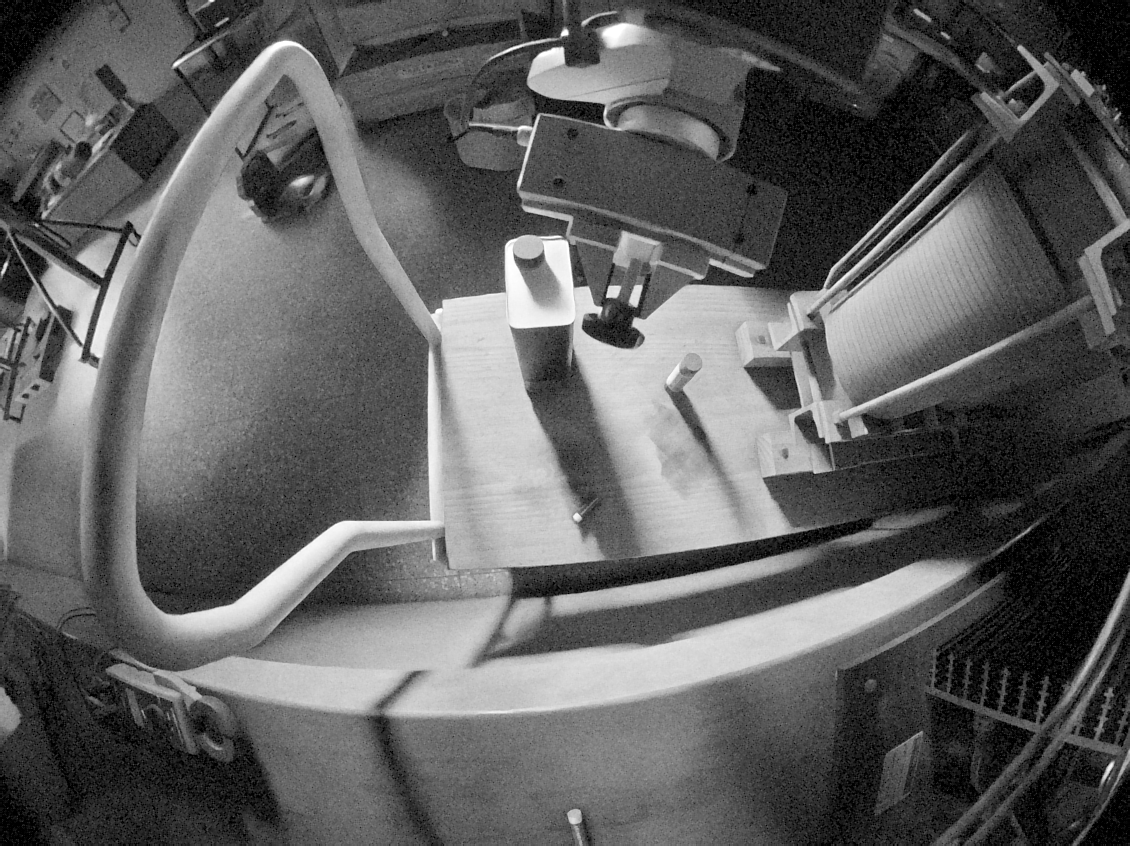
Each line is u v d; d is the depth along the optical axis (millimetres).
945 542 551
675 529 506
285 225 1327
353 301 1238
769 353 513
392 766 226
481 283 1243
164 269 101
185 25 1135
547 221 1295
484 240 1279
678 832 214
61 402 1190
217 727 222
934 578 273
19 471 1096
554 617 753
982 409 363
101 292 1098
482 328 561
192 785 201
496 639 637
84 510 71
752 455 525
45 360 1136
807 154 1426
